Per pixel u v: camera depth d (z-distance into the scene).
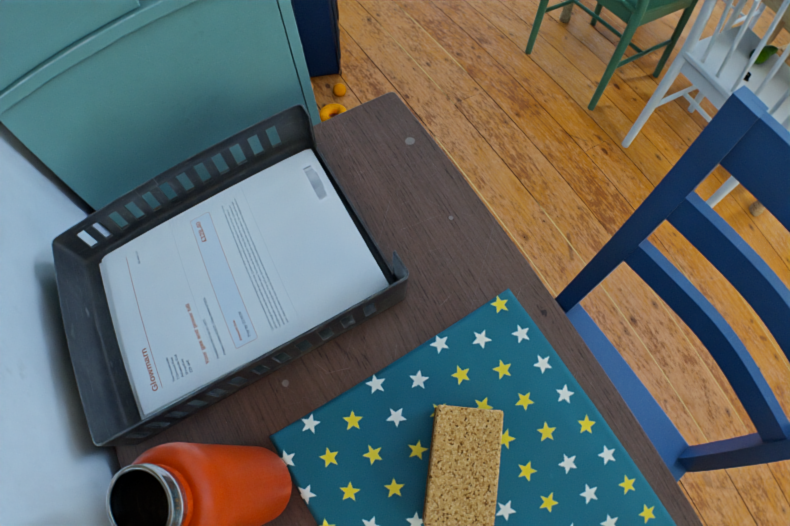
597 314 1.224
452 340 0.437
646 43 1.724
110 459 0.401
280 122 0.491
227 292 0.452
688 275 1.266
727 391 1.110
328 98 1.579
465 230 0.487
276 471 0.341
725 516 0.962
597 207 1.370
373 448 0.395
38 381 0.348
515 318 0.444
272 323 0.438
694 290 0.509
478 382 0.419
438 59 1.656
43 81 0.412
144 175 0.645
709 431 1.067
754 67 1.050
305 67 0.657
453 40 1.706
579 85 1.598
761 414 0.459
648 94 1.586
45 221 0.492
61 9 0.369
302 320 0.439
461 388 0.417
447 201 0.502
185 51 0.516
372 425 0.404
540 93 1.577
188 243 0.478
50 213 0.514
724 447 0.546
